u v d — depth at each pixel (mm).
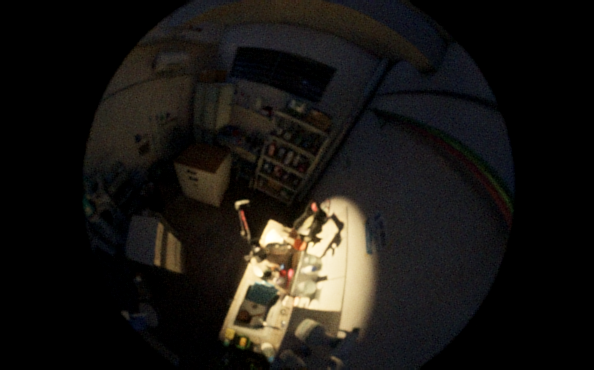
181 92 1215
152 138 1108
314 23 601
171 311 416
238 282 1250
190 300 727
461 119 123
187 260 1081
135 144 736
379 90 1036
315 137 1909
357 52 880
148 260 362
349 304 352
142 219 500
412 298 154
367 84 1169
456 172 173
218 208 1850
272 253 954
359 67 1036
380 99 951
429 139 317
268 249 932
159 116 1040
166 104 1049
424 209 283
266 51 1118
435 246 185
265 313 741
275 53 1147
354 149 1214
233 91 1555
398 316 146
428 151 319
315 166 2246
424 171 328
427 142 329
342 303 385
